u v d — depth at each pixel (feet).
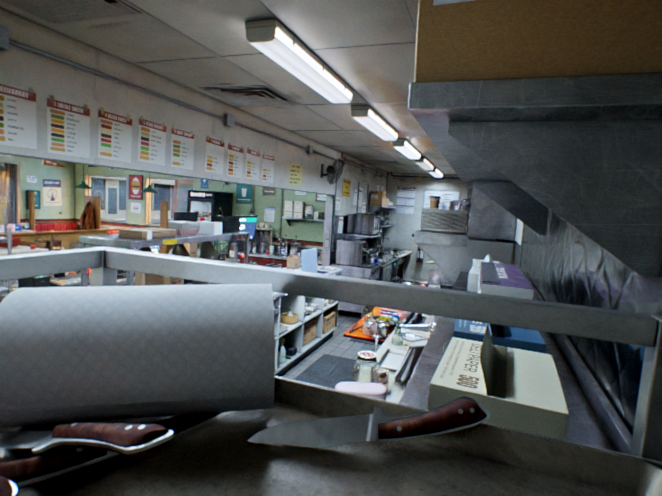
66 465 1.014
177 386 1.175
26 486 0.962
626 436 1.616
